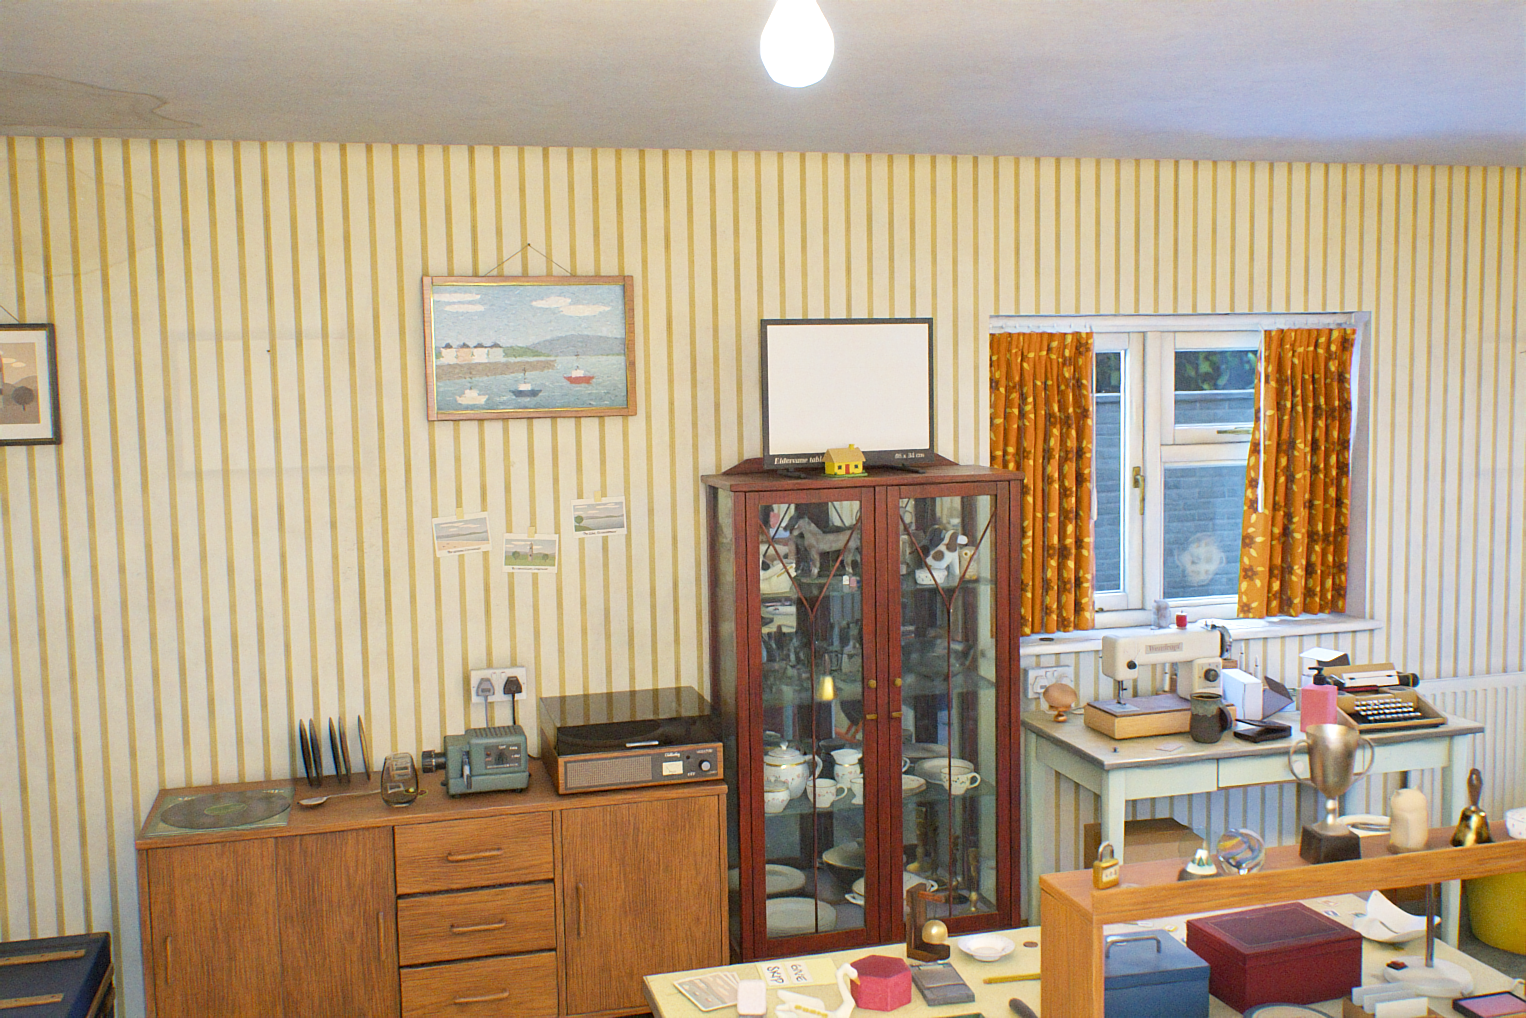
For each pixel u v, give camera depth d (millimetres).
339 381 3856
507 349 3953
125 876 3820
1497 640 4892
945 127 3739
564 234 3977
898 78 3075
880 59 2877
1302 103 3473
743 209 4100
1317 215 4578
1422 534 4779
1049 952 2149
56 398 3663
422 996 3597
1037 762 4373
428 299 3878
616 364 4034
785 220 4134
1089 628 4570
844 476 3928
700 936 3774
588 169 3979
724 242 4094
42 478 3689
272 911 3490
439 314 3899
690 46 2727
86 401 3701
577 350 4003
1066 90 3249
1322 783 2170
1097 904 2011
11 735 3720
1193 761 3991
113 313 3700
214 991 3471
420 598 3958
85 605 3740
